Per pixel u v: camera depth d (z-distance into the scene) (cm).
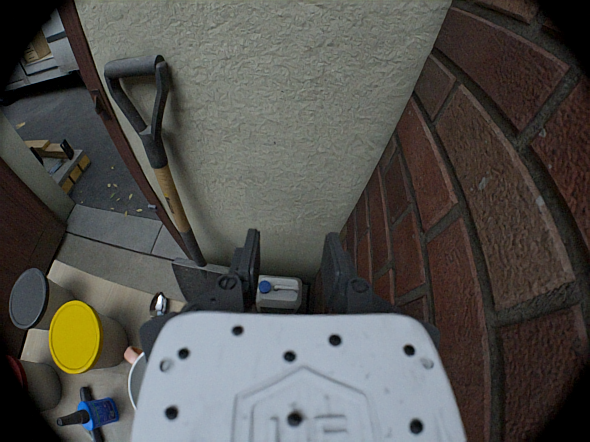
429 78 24.1
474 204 16.3
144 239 111.7
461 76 18.3
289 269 99.4
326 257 14.0
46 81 225.1
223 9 22.4
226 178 52.7
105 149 144.2
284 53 28.0
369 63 27.9
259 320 7.2
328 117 36.8
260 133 40.8
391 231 33.5
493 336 11.9
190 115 37.9
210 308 9.6
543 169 9.6
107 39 23.4
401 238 29.4
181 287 89.1
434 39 22.6
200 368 5.5
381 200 38.5
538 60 8.5
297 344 6.5
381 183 40.0
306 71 30.3
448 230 19.8
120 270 99.9
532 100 9.8
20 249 66.0
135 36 24.0
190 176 52.9
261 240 78.0
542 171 9.9
